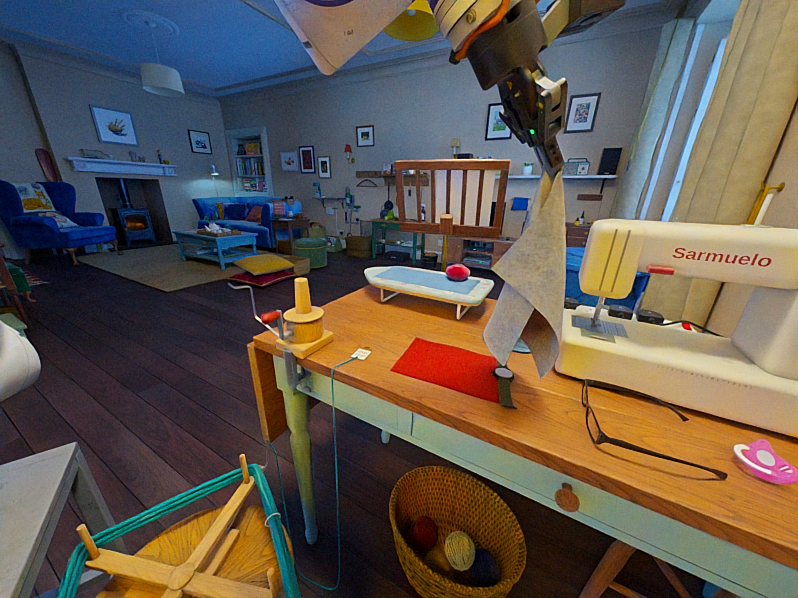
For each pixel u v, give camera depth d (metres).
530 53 0.293
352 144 4.892
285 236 5.339
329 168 5.232
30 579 0.413
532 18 0.285
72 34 3.521
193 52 3.911
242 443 1.284
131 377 1.704
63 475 0.535
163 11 3.007
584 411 0.459
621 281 0.480
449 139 4.116
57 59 4.121
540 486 0.444
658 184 2.828
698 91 2.532
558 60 3.300
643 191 2.896
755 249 0.399
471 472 1.178
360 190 5.076
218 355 1.949
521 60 0.296
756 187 1.072
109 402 1.504
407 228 1.319
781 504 0.326
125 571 0.470
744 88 1.074
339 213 5.444
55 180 4.396
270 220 4.860
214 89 5.338
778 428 0.411
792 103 0.988
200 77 4.801
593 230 0.498
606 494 0.397
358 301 0.890
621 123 3.195
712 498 0.331
